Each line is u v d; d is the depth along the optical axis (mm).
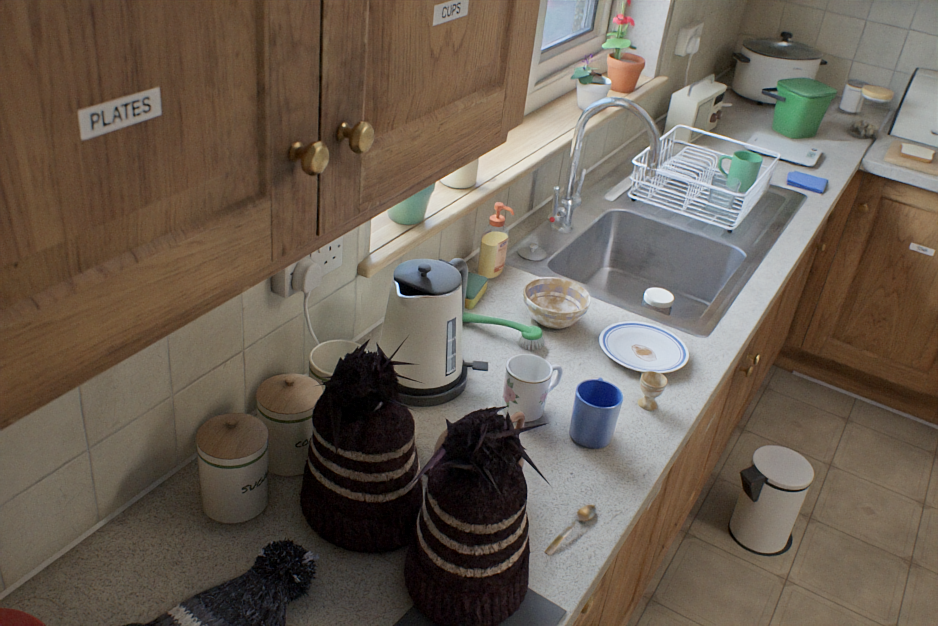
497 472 1142
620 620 2107
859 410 3316
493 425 1147
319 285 1579
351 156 962
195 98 739
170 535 1296
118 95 671
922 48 3266
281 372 1571
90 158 669
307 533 1327
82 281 706
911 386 3192
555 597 1277
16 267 648
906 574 2646
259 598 1166
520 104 1285
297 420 1365
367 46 931
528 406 1578
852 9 3329
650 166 2057
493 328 1843
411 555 1232
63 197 660
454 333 1577
